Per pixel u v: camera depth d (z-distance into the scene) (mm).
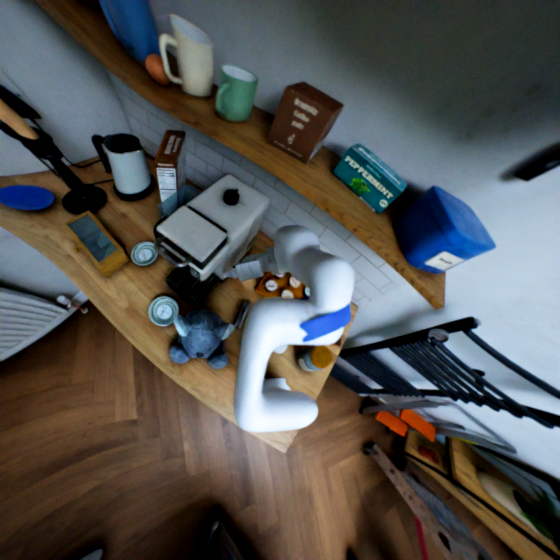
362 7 292
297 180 373
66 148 686
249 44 388
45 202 619
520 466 1010
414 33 283
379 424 1556
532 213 343
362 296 809
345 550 1145
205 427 1213
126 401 1125
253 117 442
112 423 1050
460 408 951
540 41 260
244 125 412
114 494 949
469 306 542
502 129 298
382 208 391
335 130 439
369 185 379
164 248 461
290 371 665
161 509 972
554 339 485
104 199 695
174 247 436
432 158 363
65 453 957
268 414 342
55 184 666
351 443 1424
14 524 879
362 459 1389
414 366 776
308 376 675
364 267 699
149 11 374
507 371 632
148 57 366
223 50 421
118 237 666
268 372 644
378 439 1495
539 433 786
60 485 923
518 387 659
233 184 551
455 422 1130
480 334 584
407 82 310
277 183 650
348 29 308
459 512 1460
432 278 390
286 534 1081
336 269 323
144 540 929
